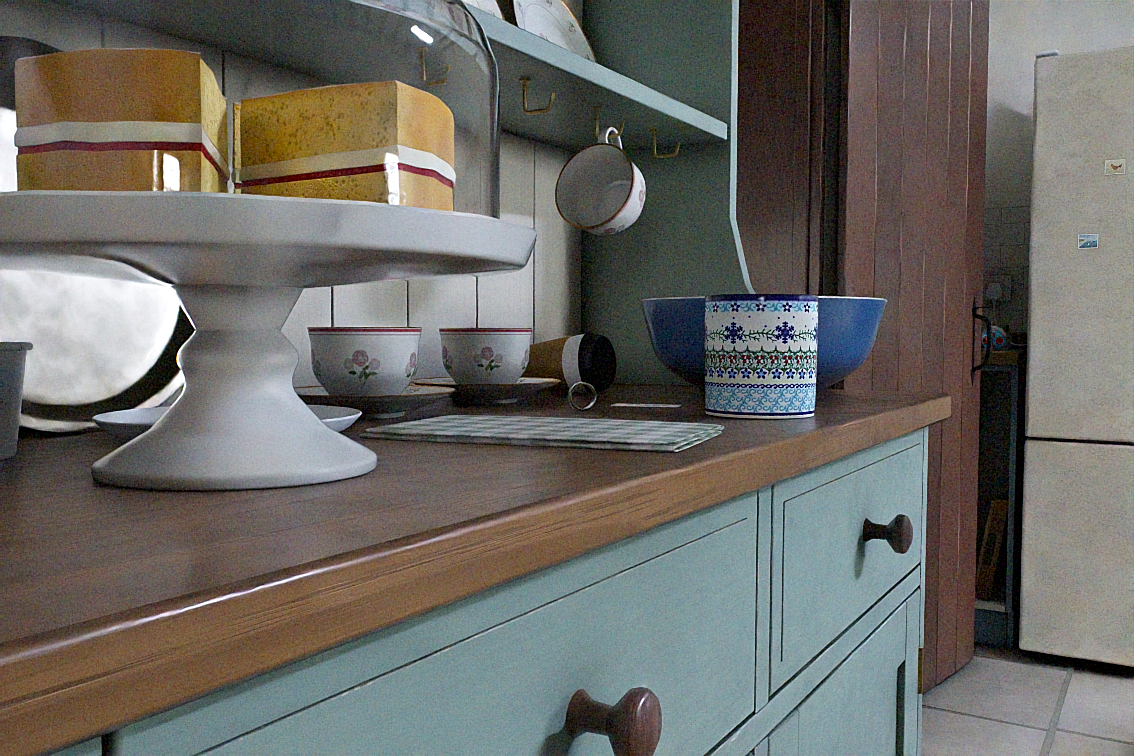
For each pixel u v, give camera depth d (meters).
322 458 0.447
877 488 0.914
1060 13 3.433
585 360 1.034
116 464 0.435
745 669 0.640
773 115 2.287
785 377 0.764
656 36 1.234
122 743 0.259
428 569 0.332
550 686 0.437
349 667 0.331
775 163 2.289
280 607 0.277
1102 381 2.821
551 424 0.657
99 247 0.354
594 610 0.469
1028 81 3.493
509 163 1.155
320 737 0.318
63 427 0.633
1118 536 2.815
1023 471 2.948
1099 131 2.800
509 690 0.410
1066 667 2.934
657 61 1.235
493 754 0.401
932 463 2.662
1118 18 3.344
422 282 1.028
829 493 0.786
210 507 0.379
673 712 0.547
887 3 2.339
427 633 0.365
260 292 0.454
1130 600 2.806
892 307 2.424
